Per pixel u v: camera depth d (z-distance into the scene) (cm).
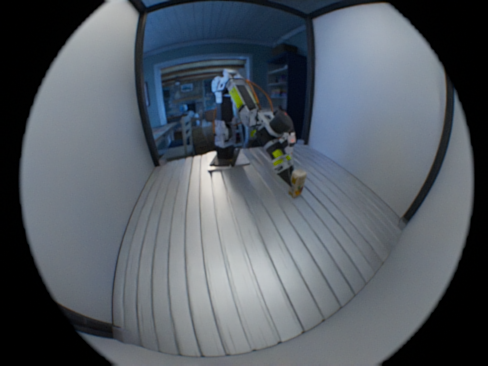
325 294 18.2
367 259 21.9
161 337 8.7
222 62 361.9
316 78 61.1
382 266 17.2
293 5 52.3
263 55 217.3
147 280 19.9
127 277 18.5
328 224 34.6
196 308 17.2
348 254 25.2
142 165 52.8
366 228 30.3
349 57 32.1
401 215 28.2
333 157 69.6
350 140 54.3
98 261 13.7
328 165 65.6
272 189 49.8
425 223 8.1
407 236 15.1
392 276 8.6
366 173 48.2
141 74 36.9
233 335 12.7
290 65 143.2
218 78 43.4
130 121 40.6
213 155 73.3
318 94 65.6
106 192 25.3
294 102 182.3
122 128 34.9
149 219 36.5
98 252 15.2
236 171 61.0
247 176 59.2
